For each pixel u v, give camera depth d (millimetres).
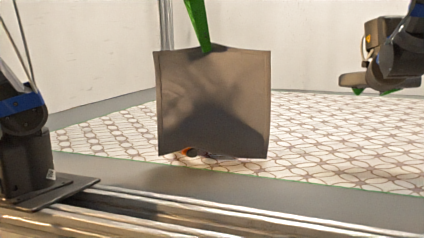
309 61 1589
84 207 689
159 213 643
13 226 639
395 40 638
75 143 1026
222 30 1681
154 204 637
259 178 799
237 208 612
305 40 1579
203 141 854
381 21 712
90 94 1465
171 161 893
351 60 1538
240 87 832
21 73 1230
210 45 800
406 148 944
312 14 1545
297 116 1234
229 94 836
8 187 629
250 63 811
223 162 882
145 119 1234
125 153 948
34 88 610
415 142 984
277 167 849
